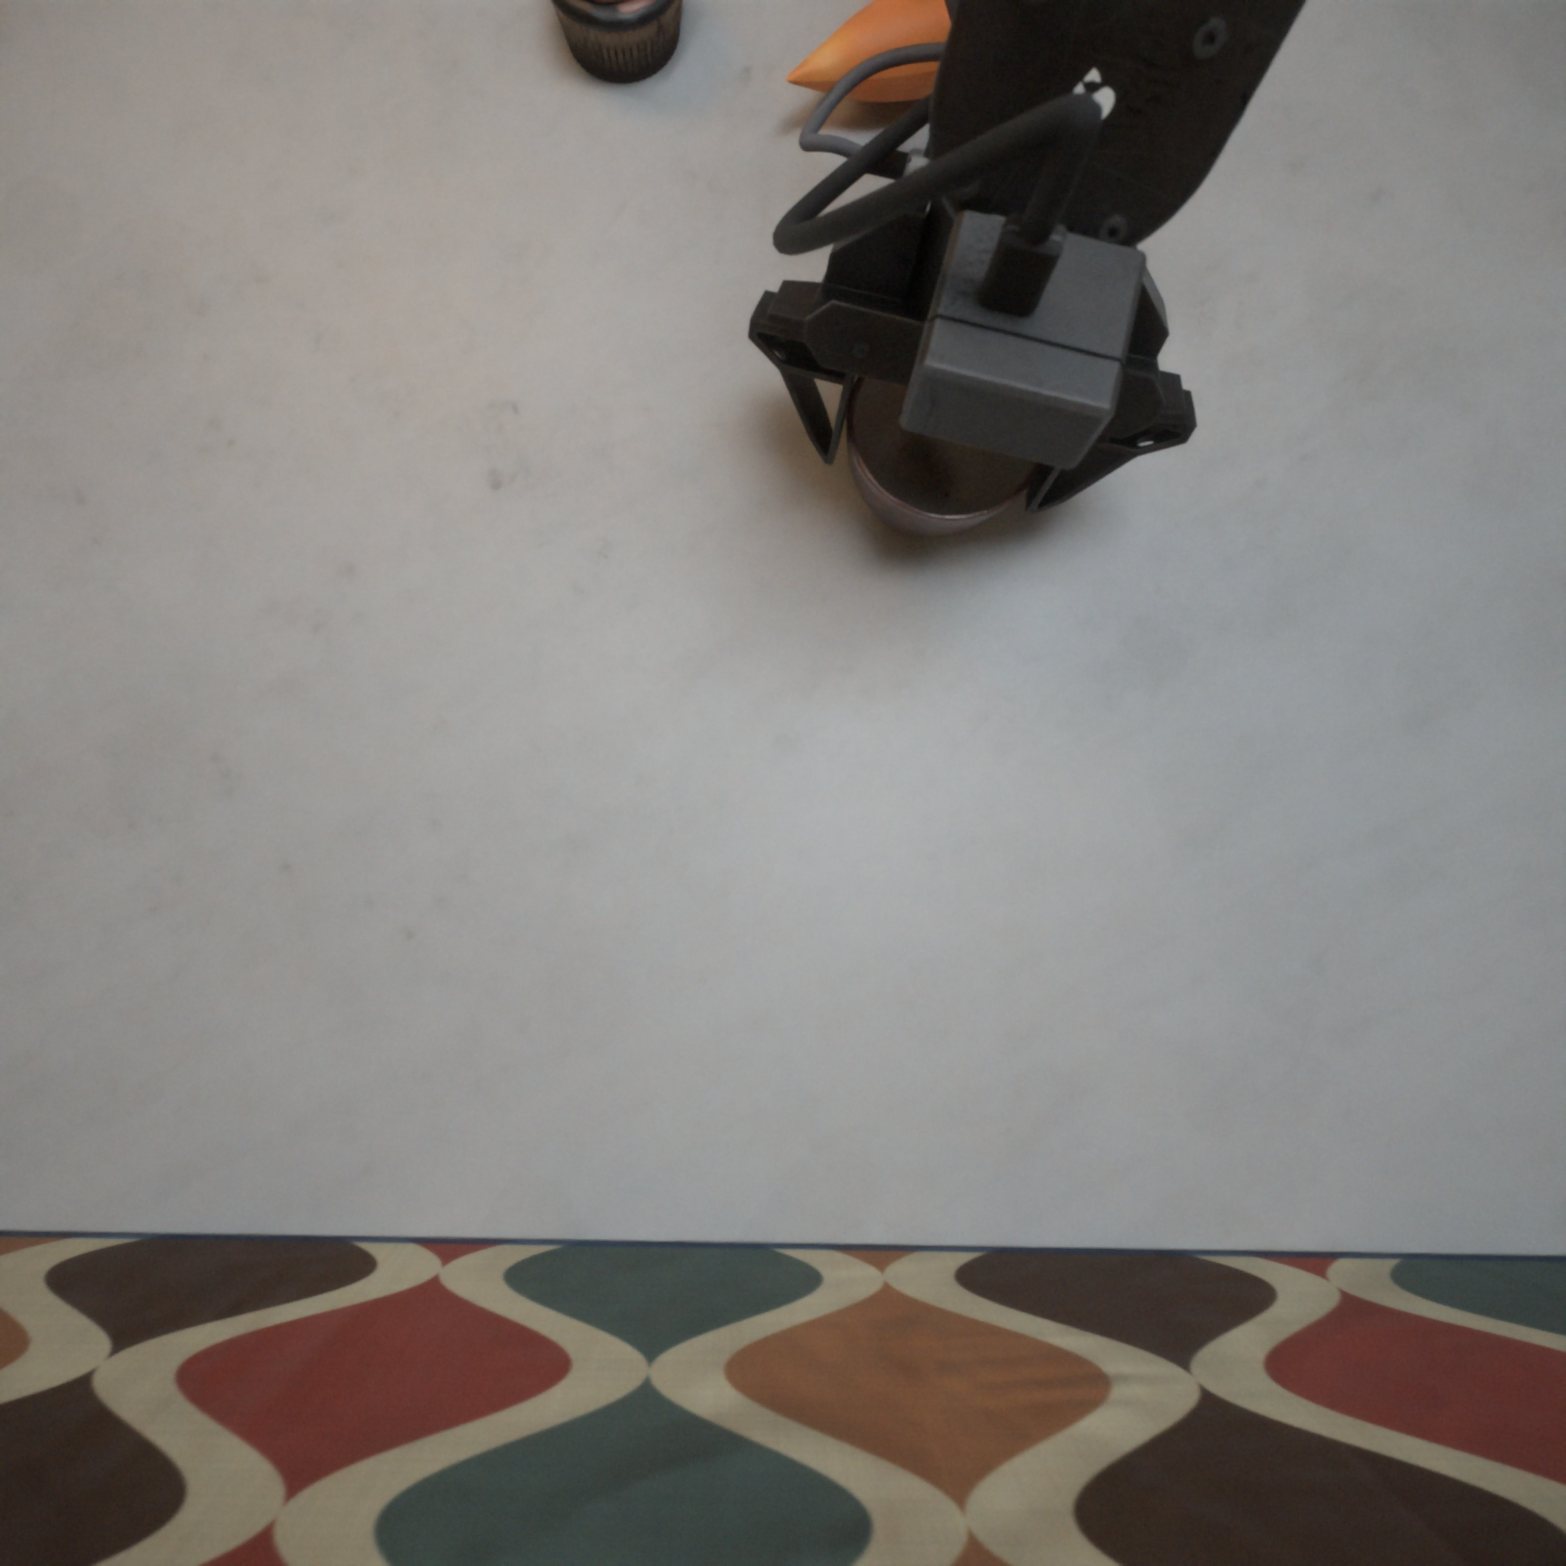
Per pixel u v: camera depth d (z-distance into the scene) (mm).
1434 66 404
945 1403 255
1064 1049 359
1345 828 370
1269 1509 217
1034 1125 356
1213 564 380
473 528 377
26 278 385
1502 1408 258
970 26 167
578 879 363
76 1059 353
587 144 395
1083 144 139
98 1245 338
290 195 390
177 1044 355
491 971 359
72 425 379
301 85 395
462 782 366
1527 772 373
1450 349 391
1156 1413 252
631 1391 257
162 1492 214
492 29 399
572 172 393
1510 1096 360
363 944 359
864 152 248
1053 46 166
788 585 376
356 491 378
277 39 397
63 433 378
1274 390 388
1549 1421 253
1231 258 394
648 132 396
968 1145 355
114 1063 353
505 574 375
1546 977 365
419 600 374
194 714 367
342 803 365
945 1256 344
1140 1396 260
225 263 387
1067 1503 218
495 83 397
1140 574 379
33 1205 348
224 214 389
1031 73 170
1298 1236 354
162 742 366
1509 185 399
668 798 367
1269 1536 209
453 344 385
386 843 363
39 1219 347
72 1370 261
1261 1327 298
